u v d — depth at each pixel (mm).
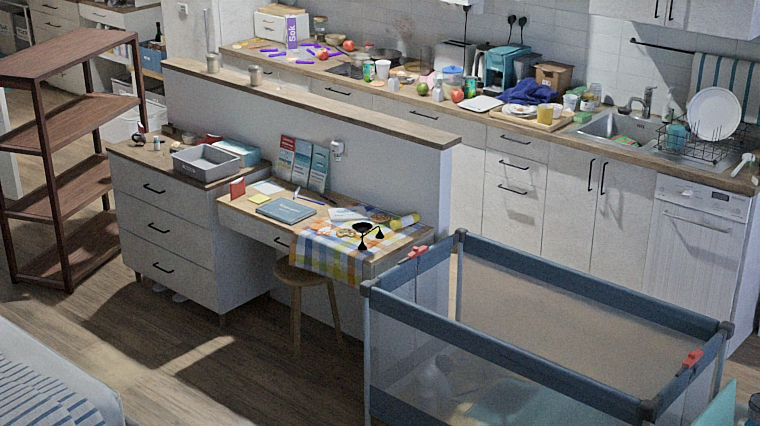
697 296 4478
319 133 4339
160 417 4100
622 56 4956
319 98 4405
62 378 3496
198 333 4706
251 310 4904
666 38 4763
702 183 4278
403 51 5931
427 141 3918
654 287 4617
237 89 4618
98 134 5671
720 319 4438
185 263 4694
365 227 3868
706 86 4642
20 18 8182
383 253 3843
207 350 4569
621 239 4659
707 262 4383
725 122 4511
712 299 4431
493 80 5287
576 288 3740
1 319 3869
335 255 3893
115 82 7704
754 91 4495
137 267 5019
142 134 4798
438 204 3999
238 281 4698
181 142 4866
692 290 4484
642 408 2927
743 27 4169
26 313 4879
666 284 4567
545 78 5110
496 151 4985
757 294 4591
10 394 3293
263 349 4577
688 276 4473
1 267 5327
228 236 4555
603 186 4624
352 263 3840
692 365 3131
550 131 4712
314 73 5636
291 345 4608
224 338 4665
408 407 3699
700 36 4644
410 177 4054
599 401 3056
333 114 4233
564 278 3762
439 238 4072
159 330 4731
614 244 4695
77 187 5252
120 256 5445
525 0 5227
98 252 5371
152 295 5044
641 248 4601
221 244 4534
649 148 4505
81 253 5360
